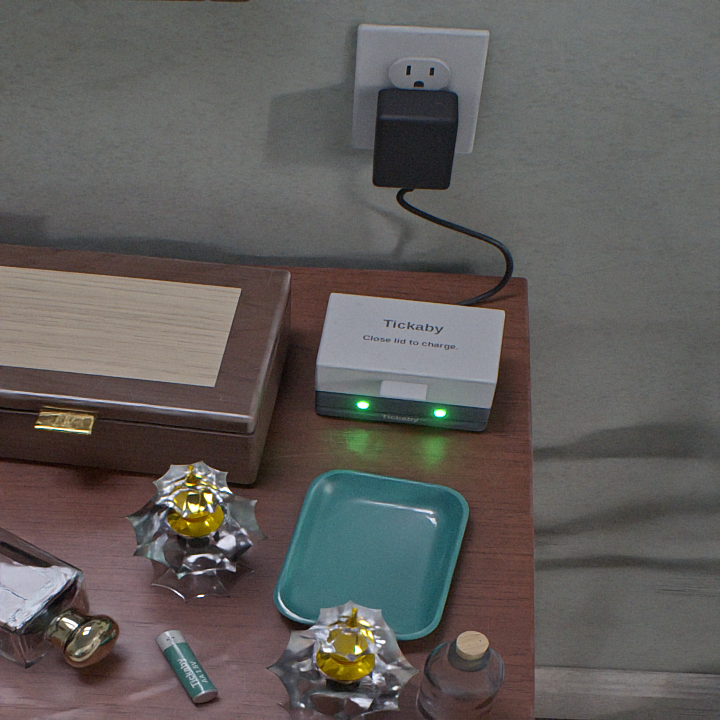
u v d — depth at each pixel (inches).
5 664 37.54
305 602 37.87
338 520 38.94
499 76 36.58
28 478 39.96
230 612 38.04
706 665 67.72
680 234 41.56
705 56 35.24
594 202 40.66
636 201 40.47
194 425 37.18
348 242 43.10
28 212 42.70
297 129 38.93
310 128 38.86
